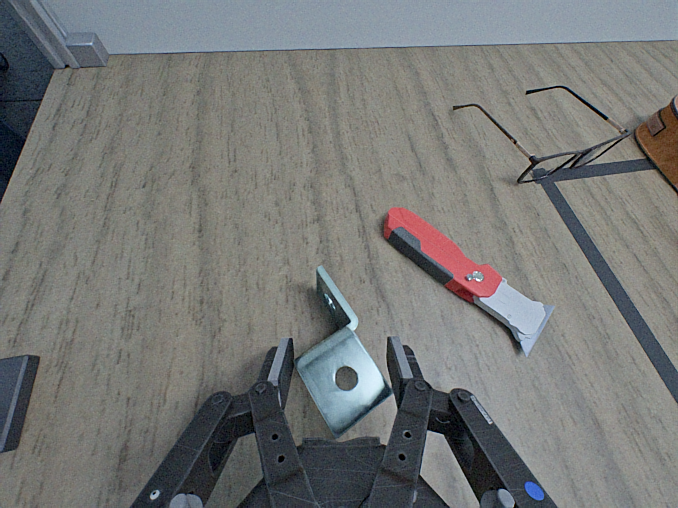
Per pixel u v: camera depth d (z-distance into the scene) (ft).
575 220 0.981
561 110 1.267
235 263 0.810
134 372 0.665
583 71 1.432
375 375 0.510
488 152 1.104
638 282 0.889
